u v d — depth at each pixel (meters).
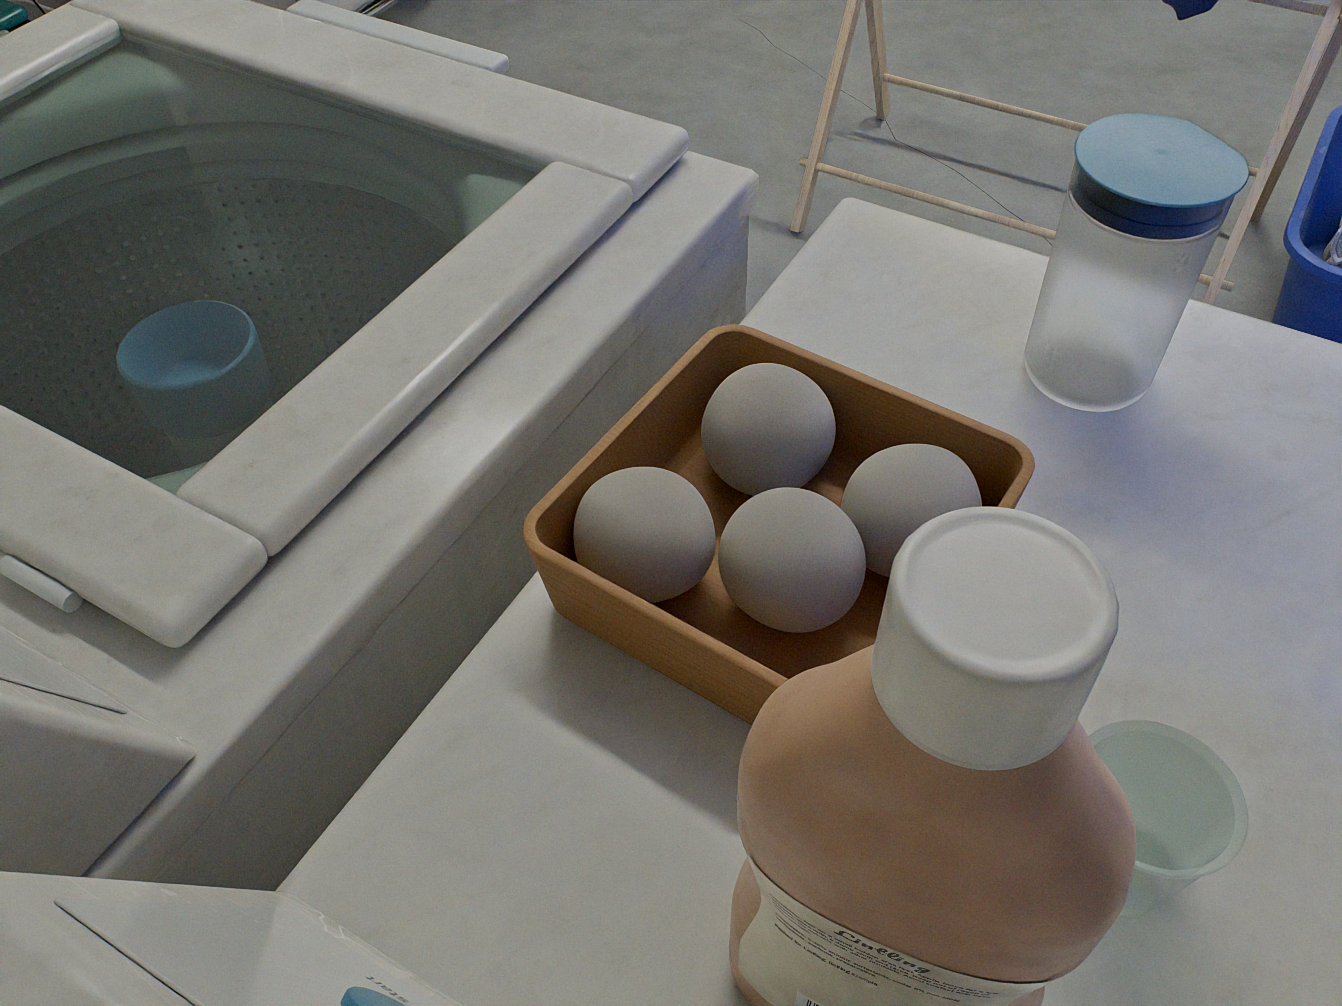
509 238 0.730
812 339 0.696
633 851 0.481
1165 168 0.548
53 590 0.559
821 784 0.293
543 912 0.464
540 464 0.691
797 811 0.301
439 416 0.658
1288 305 1.885
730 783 0.501
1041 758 0.253
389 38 0.913
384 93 0.854
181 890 0.393
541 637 0.554
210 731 0.523
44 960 0.293
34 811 0.435
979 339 0.693
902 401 0.577
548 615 0.563
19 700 0.416
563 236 0.730
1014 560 0.246
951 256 0.748
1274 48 2.742
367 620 0.585
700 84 2.687
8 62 0.899
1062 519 0.597
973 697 0.232
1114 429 0.640
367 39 0.912
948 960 0.312
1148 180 0.542
